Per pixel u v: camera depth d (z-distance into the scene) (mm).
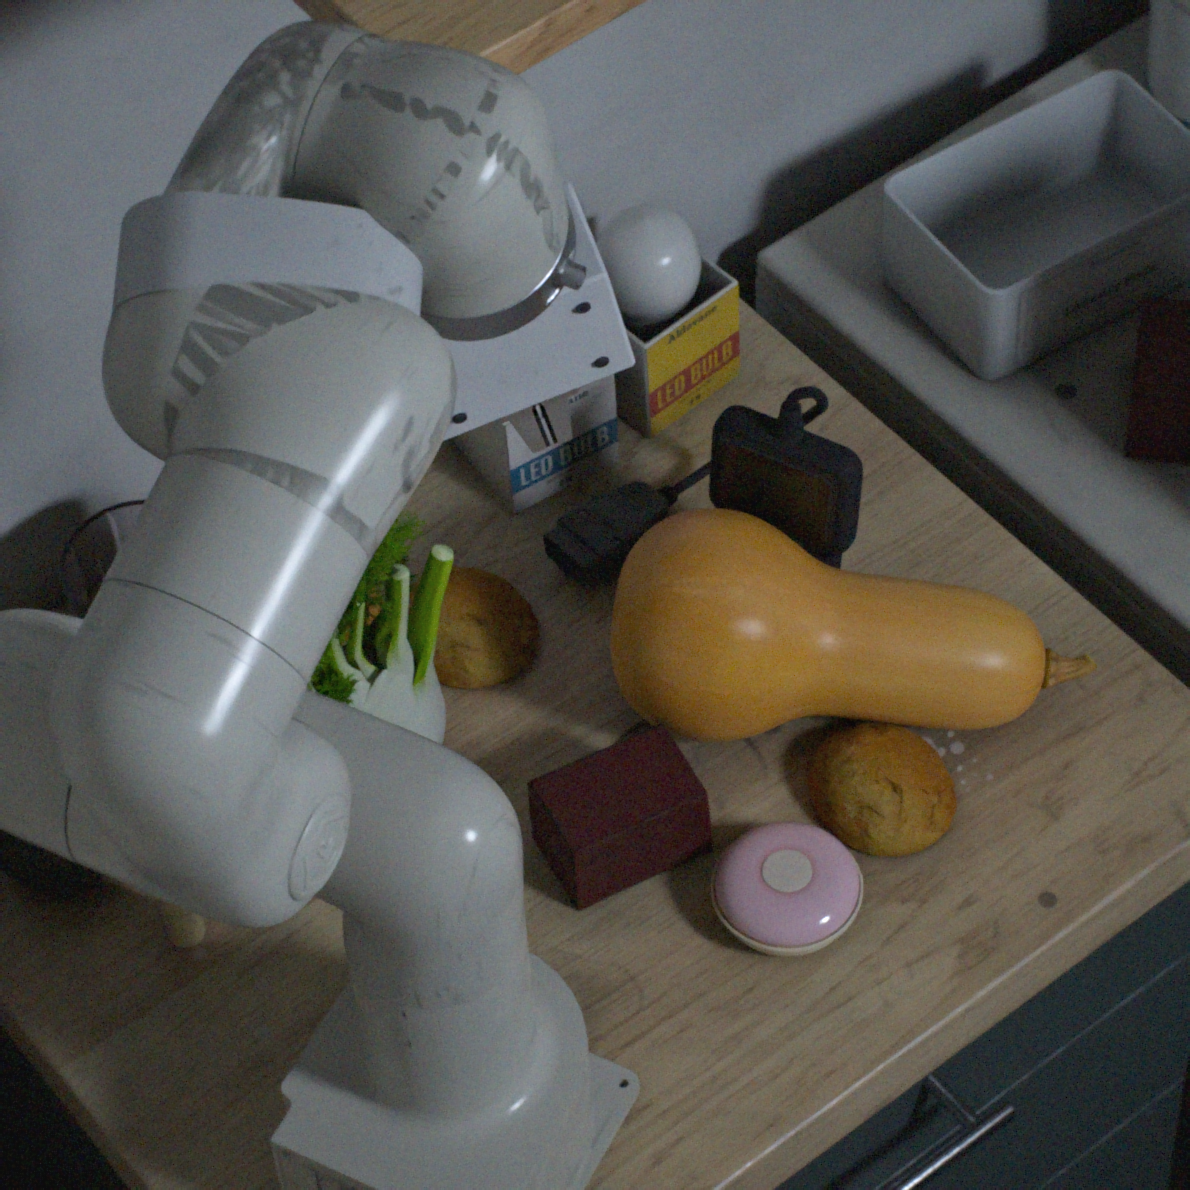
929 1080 1769
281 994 1692
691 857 1724
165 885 1226
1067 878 1710
